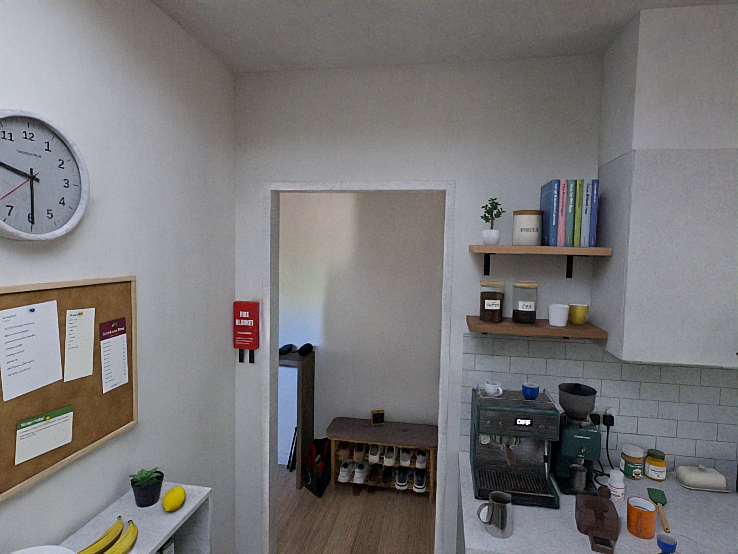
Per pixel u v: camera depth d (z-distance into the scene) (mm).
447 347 1858
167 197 1500
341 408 3346
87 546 1048
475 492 1495
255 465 2051
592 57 1693
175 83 1524
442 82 1796
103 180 1217
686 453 1714
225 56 1781
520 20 1453
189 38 1597
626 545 1290
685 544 1300
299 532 2630
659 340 1407
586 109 1708
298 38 1613
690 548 1283
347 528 2677
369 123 1859
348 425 3135
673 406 1711
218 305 1865
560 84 1719
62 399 1092
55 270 1075
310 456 3250
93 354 1186
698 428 1701
